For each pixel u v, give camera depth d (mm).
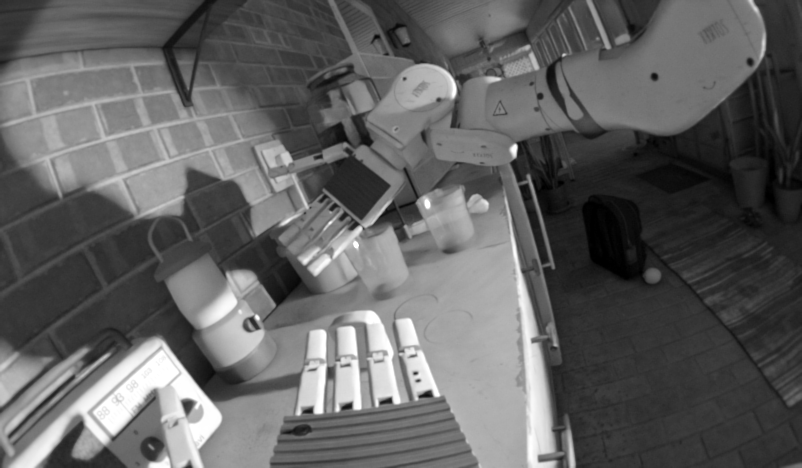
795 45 628
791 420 353
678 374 804
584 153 3667
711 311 914
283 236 408
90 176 333
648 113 208
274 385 356
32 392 154
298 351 414
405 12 3842
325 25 1243
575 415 919
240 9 728
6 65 191
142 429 220
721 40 124
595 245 1552
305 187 826
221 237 543
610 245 1377
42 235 255
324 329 445
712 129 1544
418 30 4441
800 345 485
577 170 3203
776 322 634
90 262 317
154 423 233
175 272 338
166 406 138
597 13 3391
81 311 287
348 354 191
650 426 715
